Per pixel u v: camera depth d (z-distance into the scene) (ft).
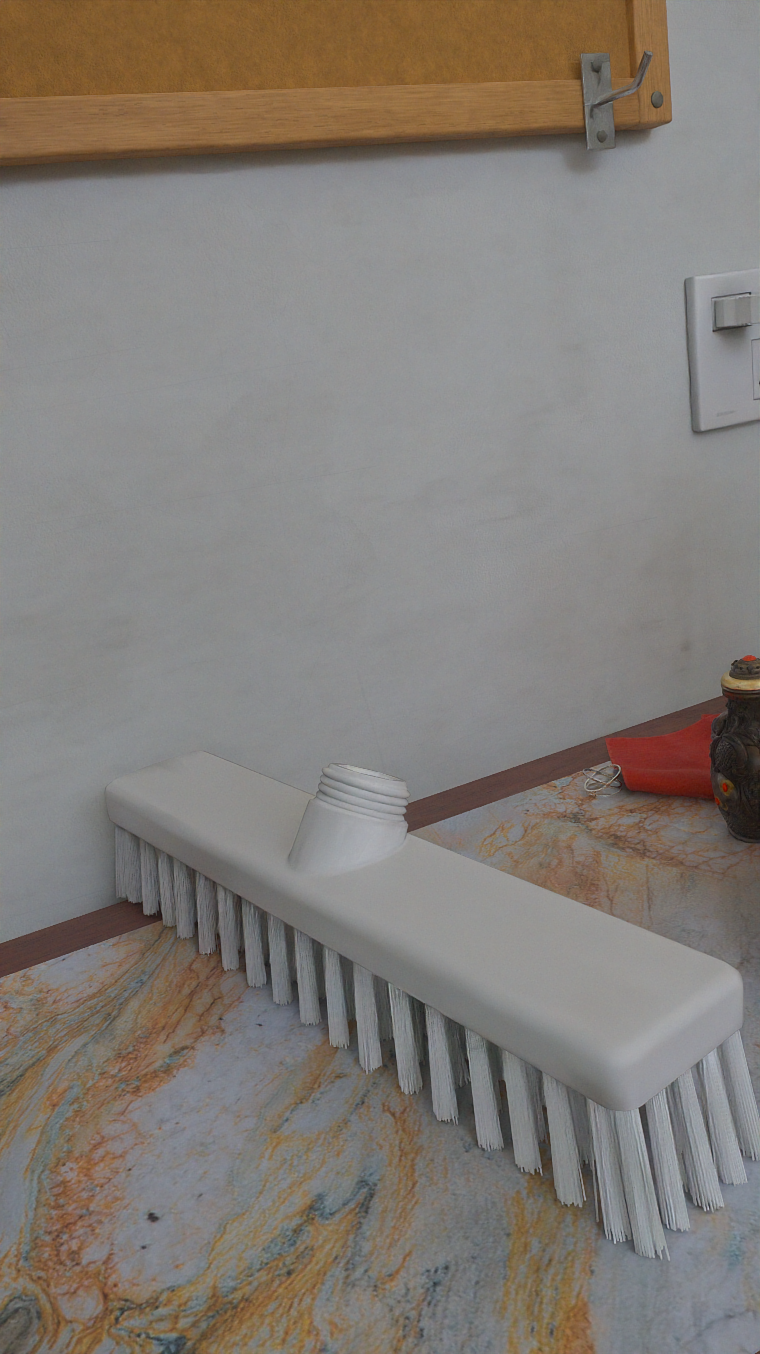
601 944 1.029
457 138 1.755
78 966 1.515
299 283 1.705
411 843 1.292
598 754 1.998
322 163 1.684
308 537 1.796
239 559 1.748
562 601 2.062
